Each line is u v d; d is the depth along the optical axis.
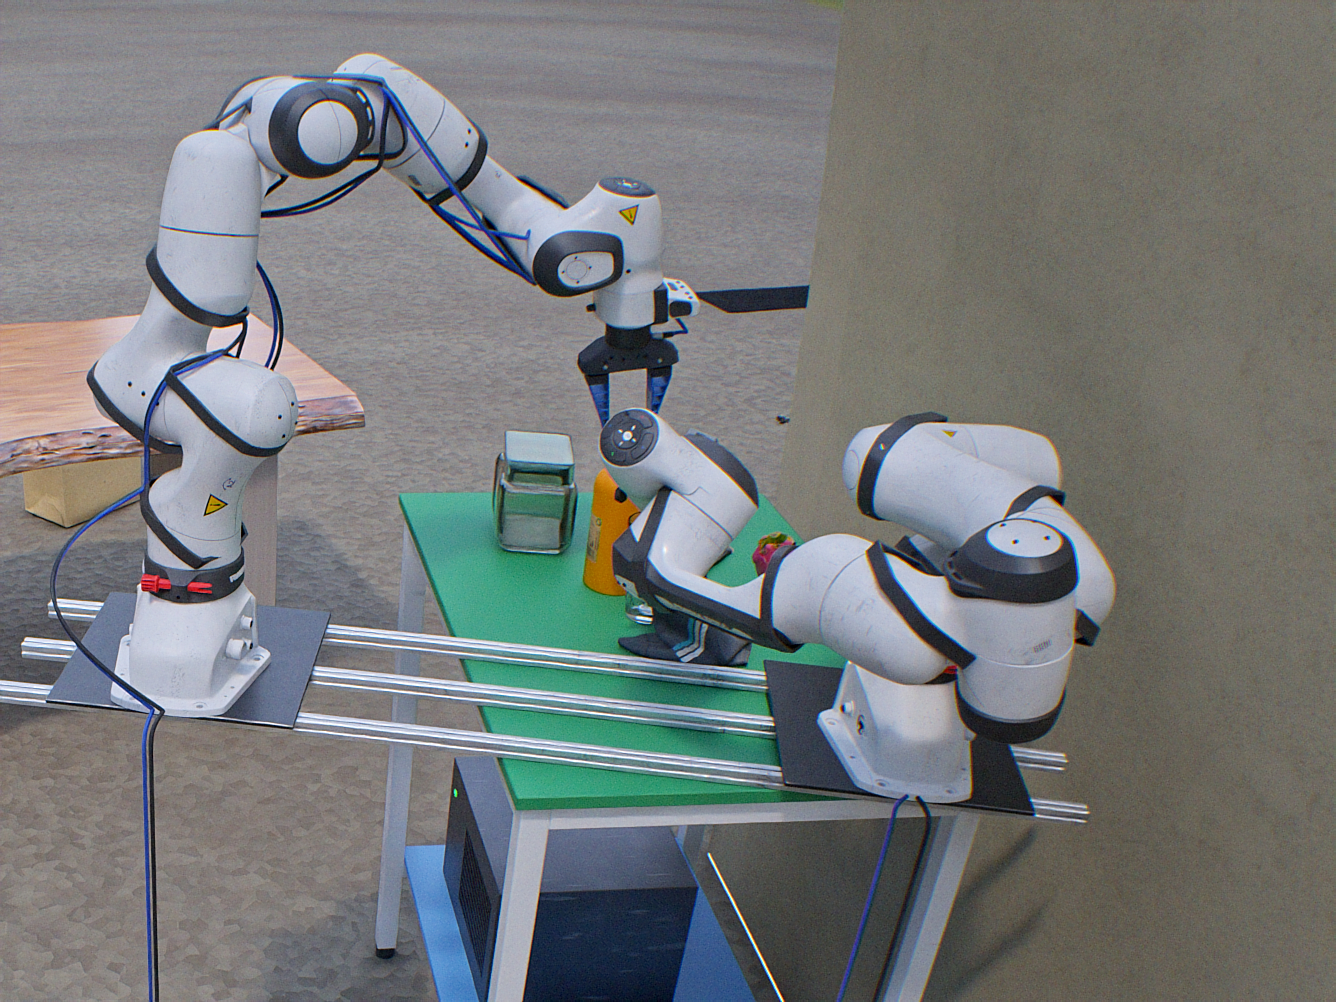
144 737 1.794
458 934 2.588
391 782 2.686
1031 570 1.256
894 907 2.301
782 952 2.757
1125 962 1.674
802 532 2.607
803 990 2.660
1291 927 1.367
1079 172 1.657
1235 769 1.459
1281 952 1.382
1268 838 1.405
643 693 1.905
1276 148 1.292
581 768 1.765
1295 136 1.259
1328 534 1.289
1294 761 1.360
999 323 1.892
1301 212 1.270
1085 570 1.332
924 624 1.322
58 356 3.522
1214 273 1.425
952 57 1.920
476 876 2.447
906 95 2.069
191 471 1.751
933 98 1.991
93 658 1.778
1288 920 1.372
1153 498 1.584
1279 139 1.284
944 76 1.950
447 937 2.582
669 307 1.860
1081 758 1.768
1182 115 1.437
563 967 2.368
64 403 3.249
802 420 2.573
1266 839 1.408
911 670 1.351
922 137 2.040
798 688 1.858
